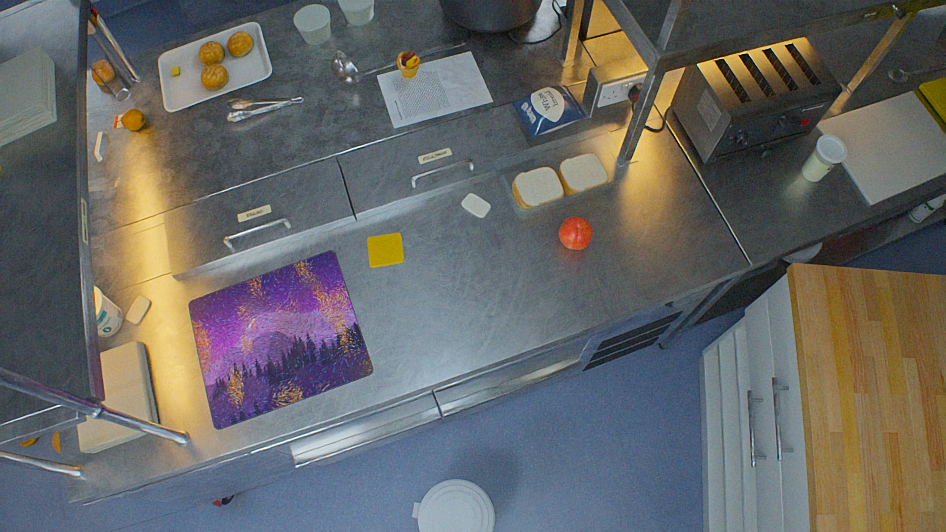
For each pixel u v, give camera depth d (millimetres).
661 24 1241
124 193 1569
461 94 1698
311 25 1823
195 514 2042
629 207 1542
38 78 1168
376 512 2058
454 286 1452
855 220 1527
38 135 1183
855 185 1575
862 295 1405
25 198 1114
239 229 1481
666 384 2248
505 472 2118
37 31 1324
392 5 1856
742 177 1582
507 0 1635
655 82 1302
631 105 1675
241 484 1811
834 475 1225
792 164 1602
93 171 1602
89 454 1272
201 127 1660
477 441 2165
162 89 1697
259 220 1491
